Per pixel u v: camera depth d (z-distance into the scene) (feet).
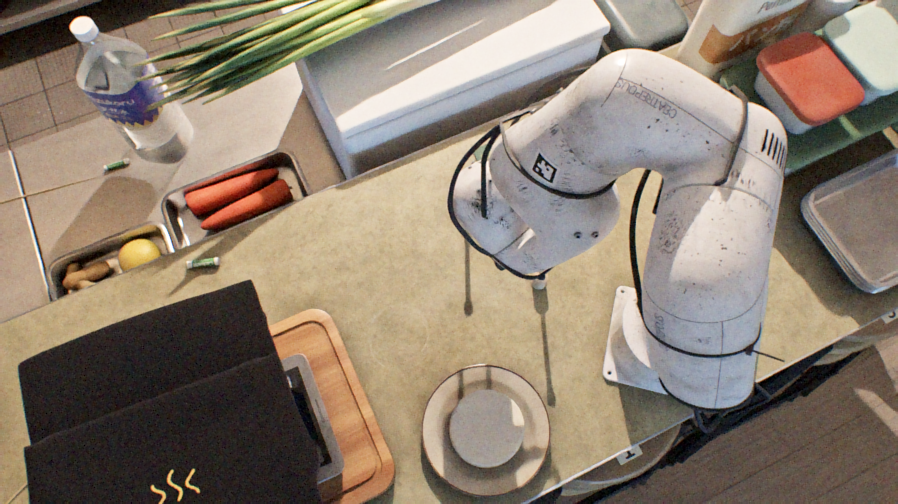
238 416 2.351
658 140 1.493
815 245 3.115
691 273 1.434
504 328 2.955
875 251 3.035
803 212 3.062
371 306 2.988
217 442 2.320
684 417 2.817
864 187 3.156
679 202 1.522
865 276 2.880
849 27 2.974
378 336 2.937
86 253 3.696
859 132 2.990
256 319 2.497
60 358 2.423
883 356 6.274
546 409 2.770
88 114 7.203
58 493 2.234
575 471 2.732
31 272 3.734
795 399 6.119
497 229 2.125
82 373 2.395
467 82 3.228
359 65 3.255
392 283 3.030
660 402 2.839
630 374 2.838
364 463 2.675
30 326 2.943
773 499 5.794
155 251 3.719
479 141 1.941
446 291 3.017
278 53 3.010
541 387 2.859
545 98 3.409
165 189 3.933
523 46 3.304
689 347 1.580
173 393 2.377
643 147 1.511
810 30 3.385
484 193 2.052
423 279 3.038
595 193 1.782
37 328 2.939
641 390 2.857
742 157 1.506
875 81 2.863
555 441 2.776
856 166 3.273
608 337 2.943
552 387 2.859
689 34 3.289
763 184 1.499
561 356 2.910
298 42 2.981
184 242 3.779
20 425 2.784
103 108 3.478
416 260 3.072
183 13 2.877
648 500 5.783
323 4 3.020
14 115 7.189
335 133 3.339
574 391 2.854
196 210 3.768
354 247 3.094
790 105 2.840
